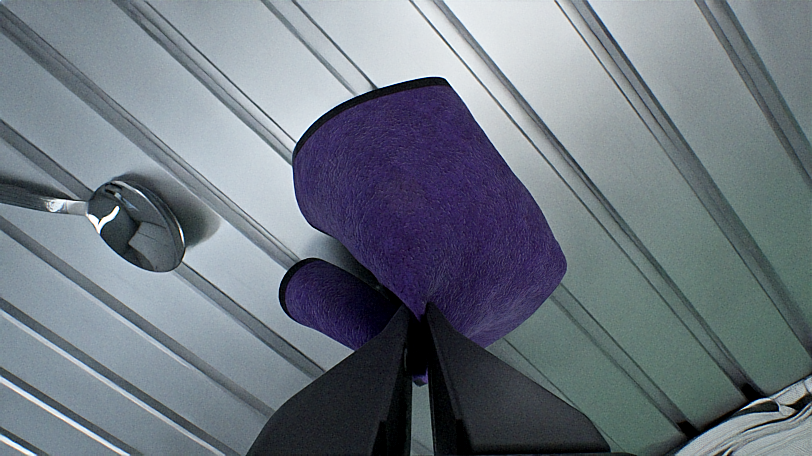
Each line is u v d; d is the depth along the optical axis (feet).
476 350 0.309
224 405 0.833
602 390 0.839
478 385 0.255
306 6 0.579
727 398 0.855
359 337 0.478
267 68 0.607
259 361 0.796
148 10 0.611
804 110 0.644
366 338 0.471
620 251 0.726
